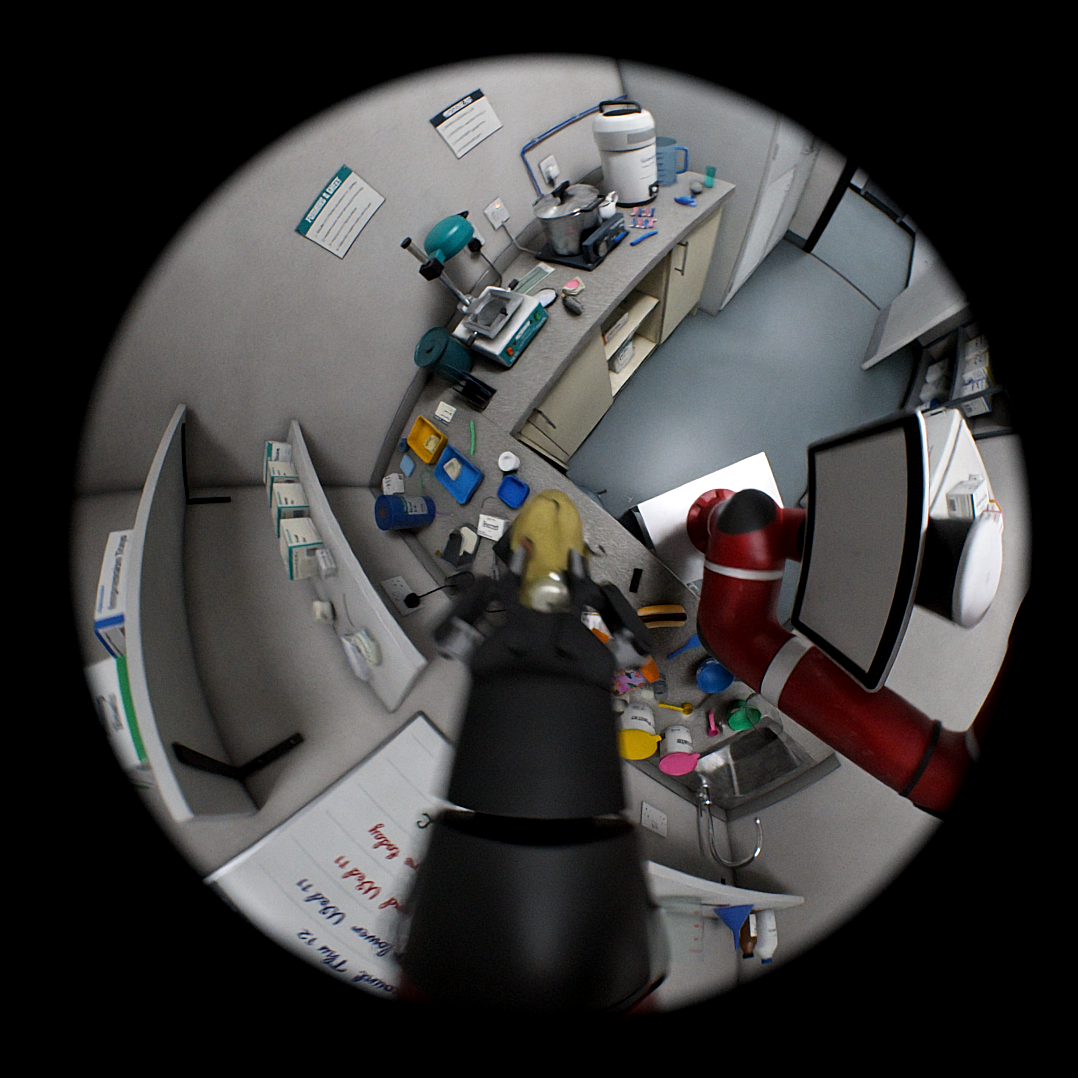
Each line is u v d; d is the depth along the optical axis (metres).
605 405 1.159
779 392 0.933
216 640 0.189
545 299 0.552
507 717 0.062
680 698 0.588
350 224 0.186
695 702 0.570
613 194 0.339
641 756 0.528
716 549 0.301
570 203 0.300
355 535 0.676
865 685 0.085
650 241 0.398
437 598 0.746
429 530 0.855
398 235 0.290
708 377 1.097
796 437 0.943
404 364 0.652
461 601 0.134
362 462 0.801
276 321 0.242
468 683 0.094
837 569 0.148
